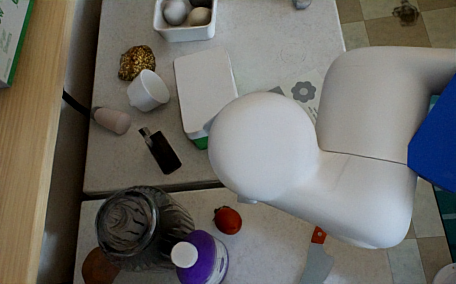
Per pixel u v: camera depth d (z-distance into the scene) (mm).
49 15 625
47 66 583
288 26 1037
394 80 244
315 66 975
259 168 242
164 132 982
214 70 883
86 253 897
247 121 243
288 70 985
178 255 620
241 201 351
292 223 836
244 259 826
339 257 793
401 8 2127
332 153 254
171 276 841
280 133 243
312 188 245
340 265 787
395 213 242
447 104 232
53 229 955
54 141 548
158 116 1004
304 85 959
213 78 876
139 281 849
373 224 241
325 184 246
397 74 244
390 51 247
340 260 790
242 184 243
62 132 1043
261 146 242
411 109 245
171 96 1020
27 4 625
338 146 253
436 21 2057
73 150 1086
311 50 995
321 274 781
